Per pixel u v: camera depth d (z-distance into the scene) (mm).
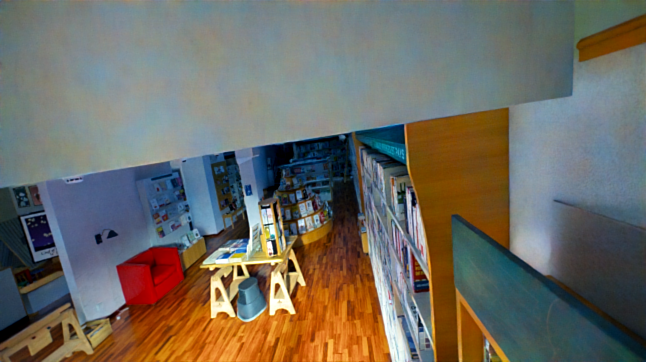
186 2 498
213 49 511
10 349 2678
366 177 3493
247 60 512
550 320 307
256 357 2848
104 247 4071
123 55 518
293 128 532
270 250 3350
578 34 478
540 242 635
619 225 431
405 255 1310
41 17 511
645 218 402
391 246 1706
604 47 425
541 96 506
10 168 565
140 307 4221
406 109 518
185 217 5820
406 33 495
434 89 510
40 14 510
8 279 4194
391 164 1916
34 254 3554
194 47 511
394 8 488
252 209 4968
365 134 2228
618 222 432
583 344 264
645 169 395
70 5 506
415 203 1061
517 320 373
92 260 3865
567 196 542
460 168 727
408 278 1315
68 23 512
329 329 3087
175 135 542
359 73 510
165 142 545
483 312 476
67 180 1737
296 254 5255
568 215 530
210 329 3422
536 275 332
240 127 535
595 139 468
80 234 3735
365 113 522
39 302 4583
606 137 448
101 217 4075
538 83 502
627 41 391
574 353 277
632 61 396
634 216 417
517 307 370
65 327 3268
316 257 4985
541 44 491
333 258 4835
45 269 6745
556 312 296
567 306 279
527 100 508
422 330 1184
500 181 730
